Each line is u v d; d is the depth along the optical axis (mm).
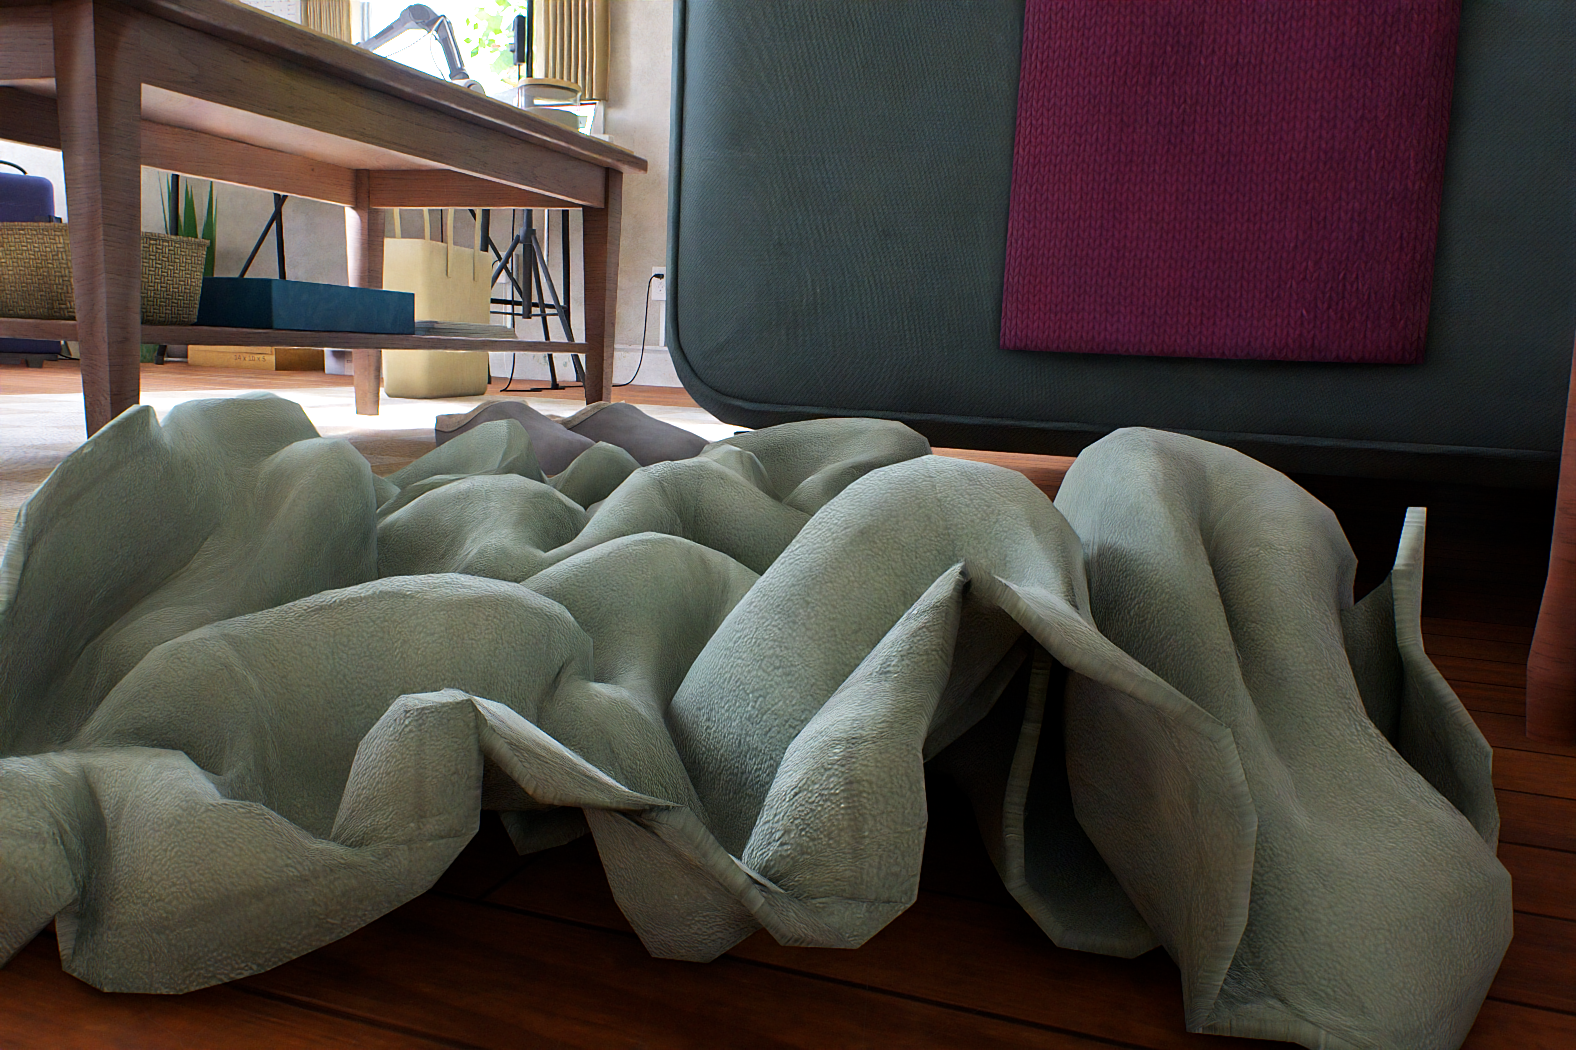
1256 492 361
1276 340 626
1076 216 648
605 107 4181
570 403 2682
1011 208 666
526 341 1683
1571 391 481
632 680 350
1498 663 632
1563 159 583
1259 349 629
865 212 699
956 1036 263
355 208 1958
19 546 326
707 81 729
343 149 1741
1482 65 590
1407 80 592
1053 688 414
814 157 706
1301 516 340
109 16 979
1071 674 291
